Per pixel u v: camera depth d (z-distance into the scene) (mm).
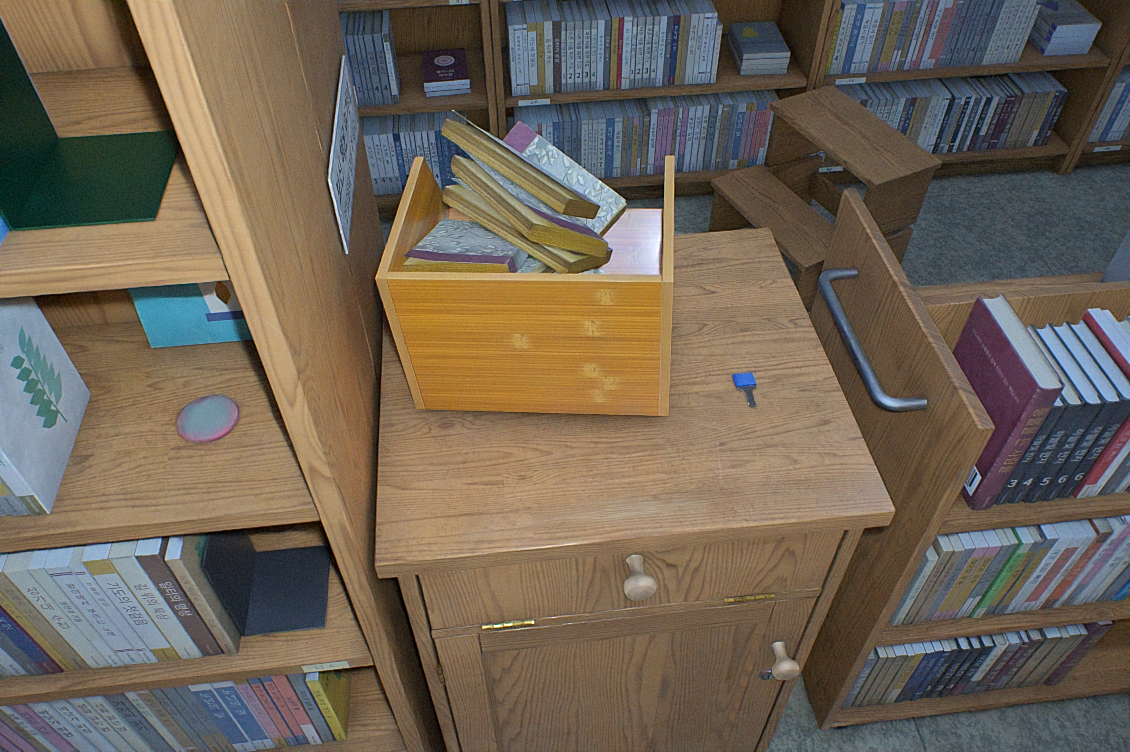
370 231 1099
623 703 1234
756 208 2437
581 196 960
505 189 916
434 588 931
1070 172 2873
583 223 947
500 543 871
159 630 921
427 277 822
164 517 753
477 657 1059
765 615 1066
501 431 969
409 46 2641
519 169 926
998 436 1013
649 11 2384
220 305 869
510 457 944
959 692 1549
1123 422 1002
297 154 701
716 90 2512
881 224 2315
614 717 1267
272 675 975
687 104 2577
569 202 918
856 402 1243
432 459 943
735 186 2509
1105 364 1005
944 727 1652
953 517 1084
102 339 903
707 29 2399
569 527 883
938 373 1004
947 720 1661
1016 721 1658
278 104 649
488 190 907
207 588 896
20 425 723
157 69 459
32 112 609
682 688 1219
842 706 1534
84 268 550
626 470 931
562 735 1294
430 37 2629
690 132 2629
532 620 1002
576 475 927
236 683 1031
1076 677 1574
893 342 1111
